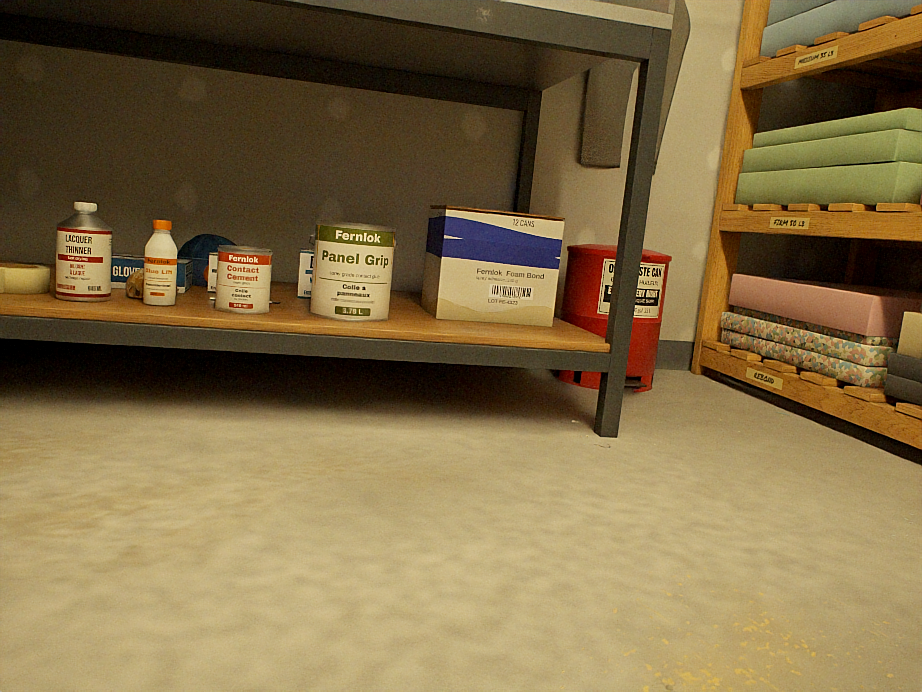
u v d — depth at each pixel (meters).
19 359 1.780
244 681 0.666
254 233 2.204
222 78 2.116
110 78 2.056
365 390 1.816
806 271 2.621
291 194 2.208
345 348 1.452
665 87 2.376
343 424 1.505
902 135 1.766
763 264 2.580
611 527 1.107
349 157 2.226
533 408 1.803
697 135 2.451
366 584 0.863
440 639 0.764
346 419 1.544
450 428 1.554
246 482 1.140
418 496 1.154
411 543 0.984
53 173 2.064
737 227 2.334
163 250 1.475
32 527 0.921
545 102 2.325
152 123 2.097
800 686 0.744
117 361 1.861
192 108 2.113
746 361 2.246
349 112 2.205
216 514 1.014
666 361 2.558
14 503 0.985
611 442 1.570
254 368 1.936
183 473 1.152
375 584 0.865
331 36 1.826
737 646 0.808
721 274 2.466
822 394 1.922
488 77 2.135
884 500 1.364
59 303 1.397
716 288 2.470
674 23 2.351
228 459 1.234
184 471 1.160
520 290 1.753
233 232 2.191
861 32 1.868
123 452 1.218
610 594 0.897
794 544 1.112
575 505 1.182
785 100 2.497
